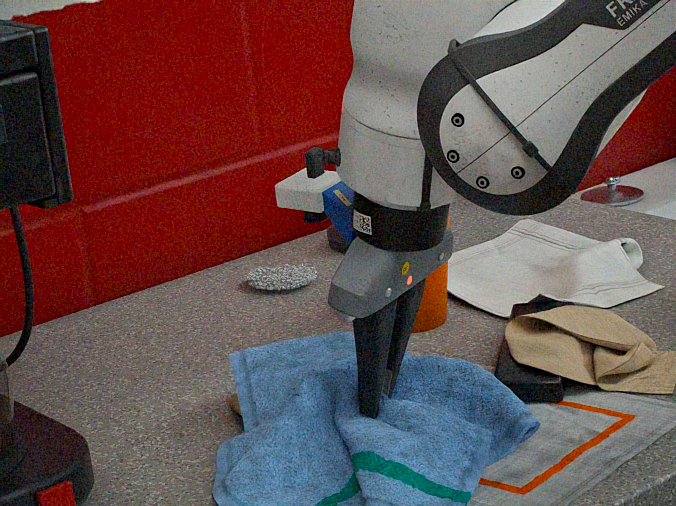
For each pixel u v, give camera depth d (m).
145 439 1.261
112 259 1.568
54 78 1.088
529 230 1.606
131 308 1.543
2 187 1.076
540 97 0.904
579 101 0.902
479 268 1.537
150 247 1.591
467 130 0.920
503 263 1.543
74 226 1.537
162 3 1.553
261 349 1.290
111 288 1.572
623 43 0.886
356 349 1.149
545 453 1.167
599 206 1.693
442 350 1.370
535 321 1.326
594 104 0.901
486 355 1.350
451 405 1.195
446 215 1.100
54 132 1.095
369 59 1.030
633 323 1.384
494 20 0.978
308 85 1.673
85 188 1.537
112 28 1.526
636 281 1.463
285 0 1.638
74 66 1.509
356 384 1.188
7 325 1.512
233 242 1.649
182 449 1.237
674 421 1.196
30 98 1.077
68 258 1.539
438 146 0.936
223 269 1.623
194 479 1.187
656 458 1.146
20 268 1.510
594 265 1.470
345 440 1.156
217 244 1.638
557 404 1.244
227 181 1.633
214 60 1.599
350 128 1.061
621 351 1.311
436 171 1.052
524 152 0.914
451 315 1.444
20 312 1.518
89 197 1.541
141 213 1.579
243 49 1.618
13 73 1.088
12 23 1.100
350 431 1.154
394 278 1.102
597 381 1.256
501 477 1.140
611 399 1.243
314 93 1.679
